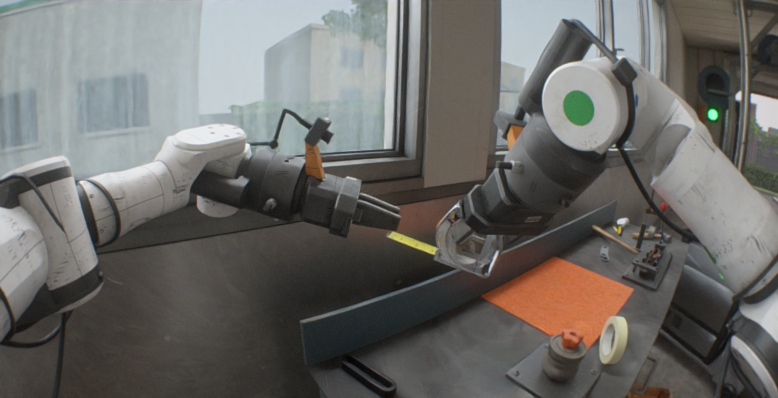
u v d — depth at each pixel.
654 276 0.905
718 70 2.692
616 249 1.226
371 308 0.698
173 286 0.592
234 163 0.402
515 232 0.369
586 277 0.999
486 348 0.703
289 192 0.399
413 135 0.858
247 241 0.665
